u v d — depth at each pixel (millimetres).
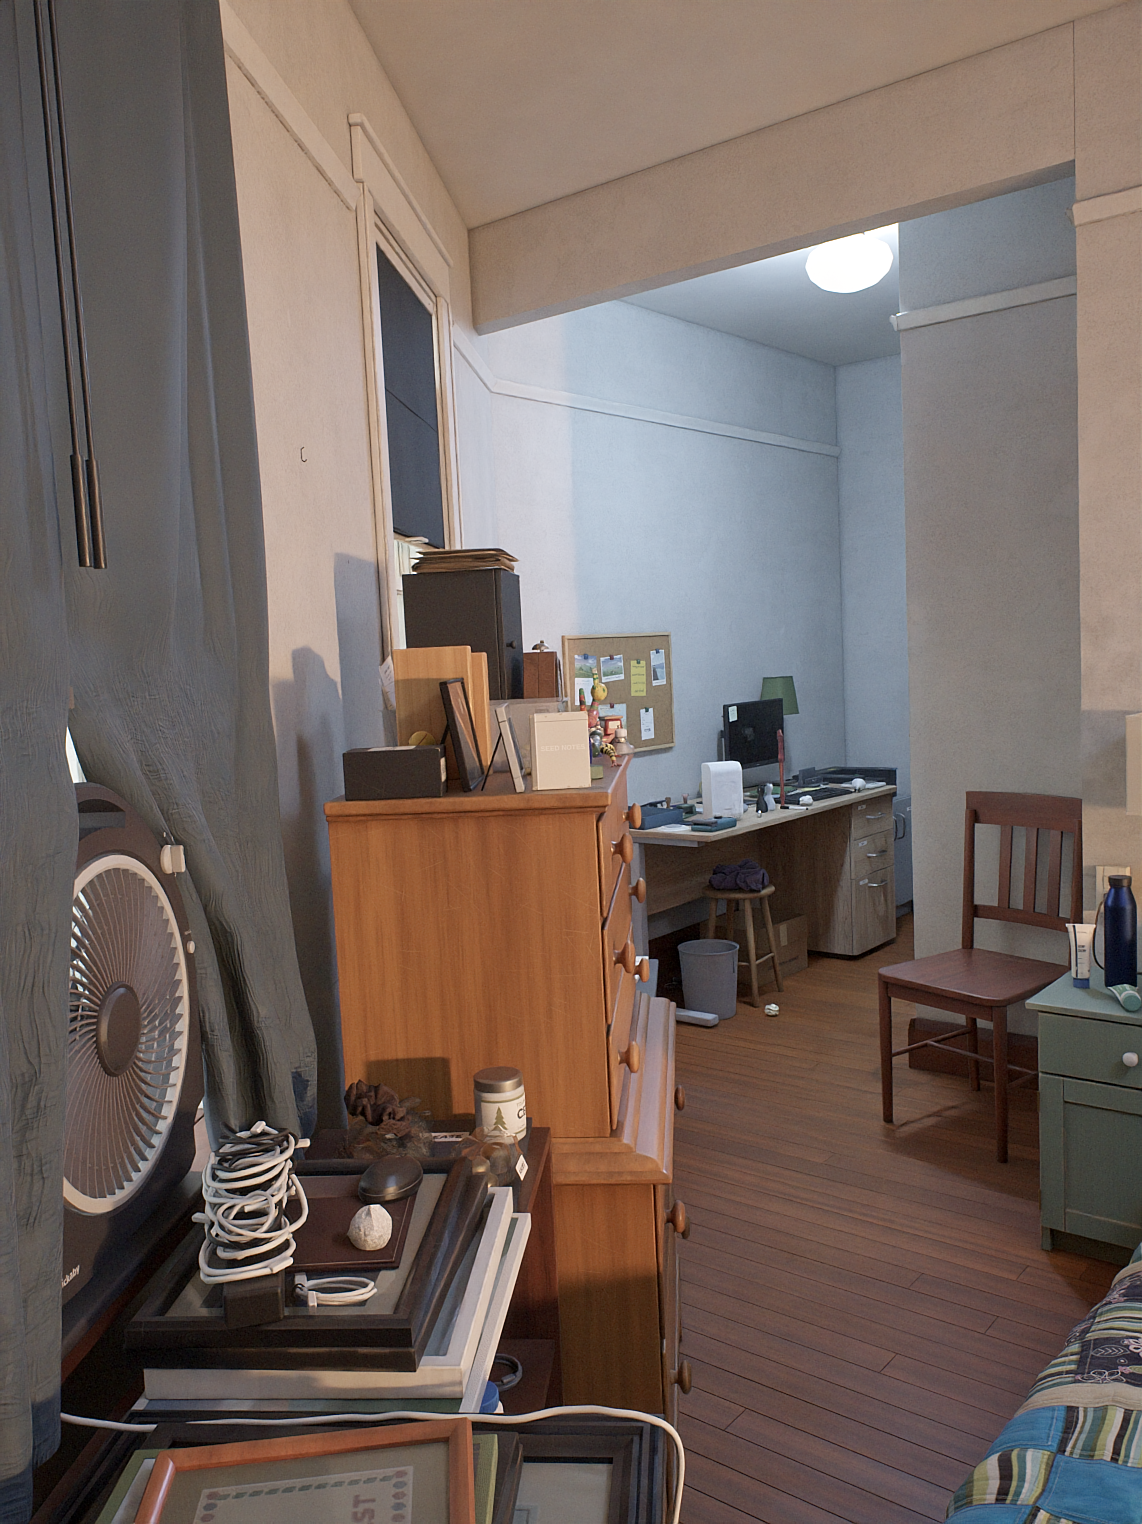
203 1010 1475
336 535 2486
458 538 3746
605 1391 1835
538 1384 1676
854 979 5320
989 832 3977
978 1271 2852
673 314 5483
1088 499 3076
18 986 1067
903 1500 2111
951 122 3195
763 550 6168
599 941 1794
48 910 1090
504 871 1797
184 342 1561
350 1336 1102
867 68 3191
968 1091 3967
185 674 1532
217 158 1700
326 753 2359
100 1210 1209
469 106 3301
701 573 5747
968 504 3914
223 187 1709
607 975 1811
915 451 4005
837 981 5302
